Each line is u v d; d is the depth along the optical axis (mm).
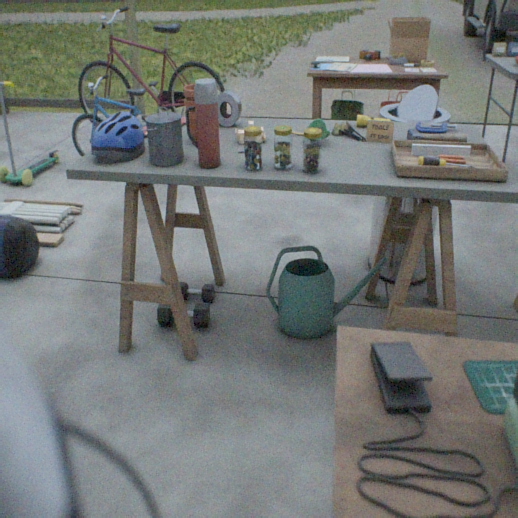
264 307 2541
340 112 4576
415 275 2667
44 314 2530
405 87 3623
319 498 1633
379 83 3645
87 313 2529
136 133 1978
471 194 1648
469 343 1055
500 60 3792
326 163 1882
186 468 1740
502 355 1021
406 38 3862
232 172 1822
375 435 856
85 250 3091
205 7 19604
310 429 1874
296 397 2012
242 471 1725
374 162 1880
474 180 1702
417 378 874
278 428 1881
